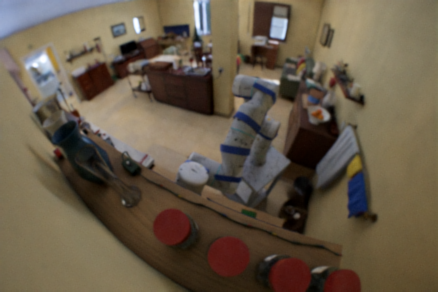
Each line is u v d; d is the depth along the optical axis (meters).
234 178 0.516
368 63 0.896
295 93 3.025
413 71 0.399
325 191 1.255
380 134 0.675
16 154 0.133
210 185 0.531
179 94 2.826
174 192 0.338
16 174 0.101
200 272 0.217
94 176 0.296
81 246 0.117
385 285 0.242
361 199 0.613
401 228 0.315
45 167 0.237
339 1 1.584
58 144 0.215
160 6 4.871
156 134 2.610
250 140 0.523
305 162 1.702
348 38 1.336
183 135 2.573
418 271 0.163
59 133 0.246
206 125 2.736
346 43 1.404
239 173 0.535
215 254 0.169
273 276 0.142
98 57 3.774
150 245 0.250
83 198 0.310
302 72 2.863
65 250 0.085
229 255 0.167
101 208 0.297
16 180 0.094
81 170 0.271
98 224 0.244
